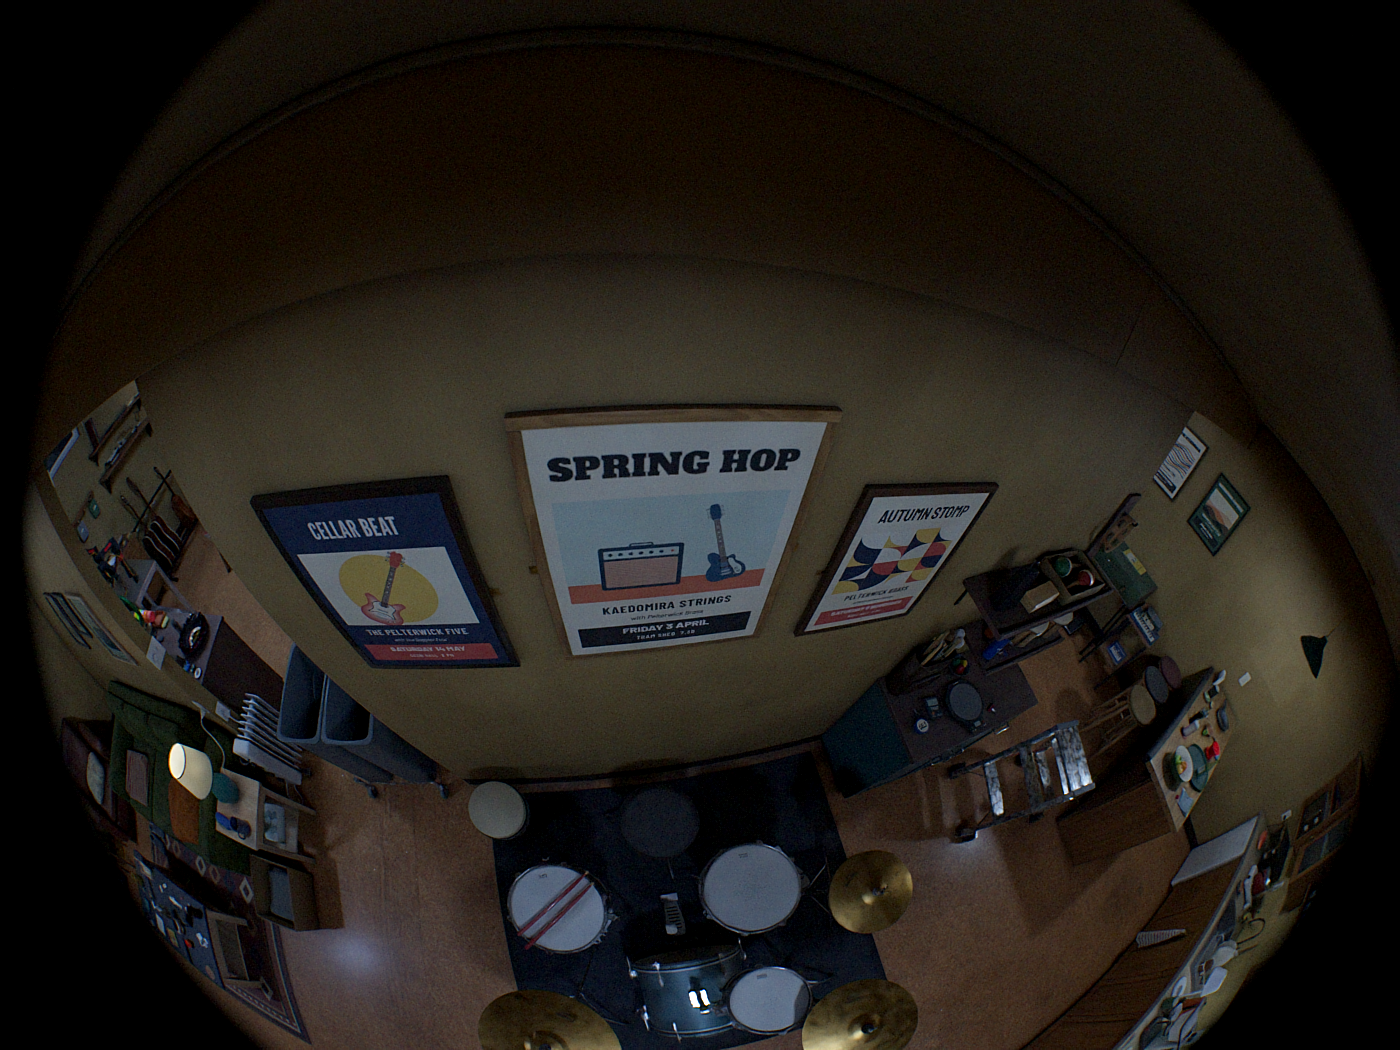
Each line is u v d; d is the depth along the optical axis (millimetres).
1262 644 1339
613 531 738
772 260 449
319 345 377
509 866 1555
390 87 181
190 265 164
